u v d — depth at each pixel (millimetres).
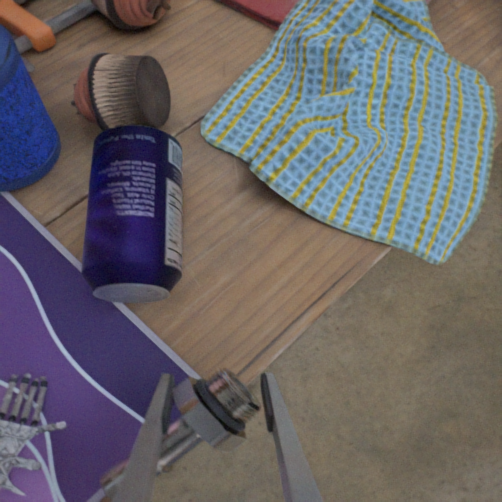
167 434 182
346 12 340
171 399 184
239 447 1082
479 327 1235
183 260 308
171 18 395
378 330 1215
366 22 341
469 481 1081
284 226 323
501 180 1428
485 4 432
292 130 301
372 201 329
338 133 351
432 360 1192
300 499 126
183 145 344
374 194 331
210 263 309
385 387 1158
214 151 343
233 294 301
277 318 297
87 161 333
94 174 273
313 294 305
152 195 263
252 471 1064
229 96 360
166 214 266
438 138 352
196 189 330
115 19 358
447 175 338
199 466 1061
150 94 305
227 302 299
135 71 285
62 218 315
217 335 290
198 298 299
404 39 374
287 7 391
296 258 314
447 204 331
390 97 358
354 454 1092
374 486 1066
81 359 276
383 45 368
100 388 270
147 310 294
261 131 349
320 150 303
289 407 1125
